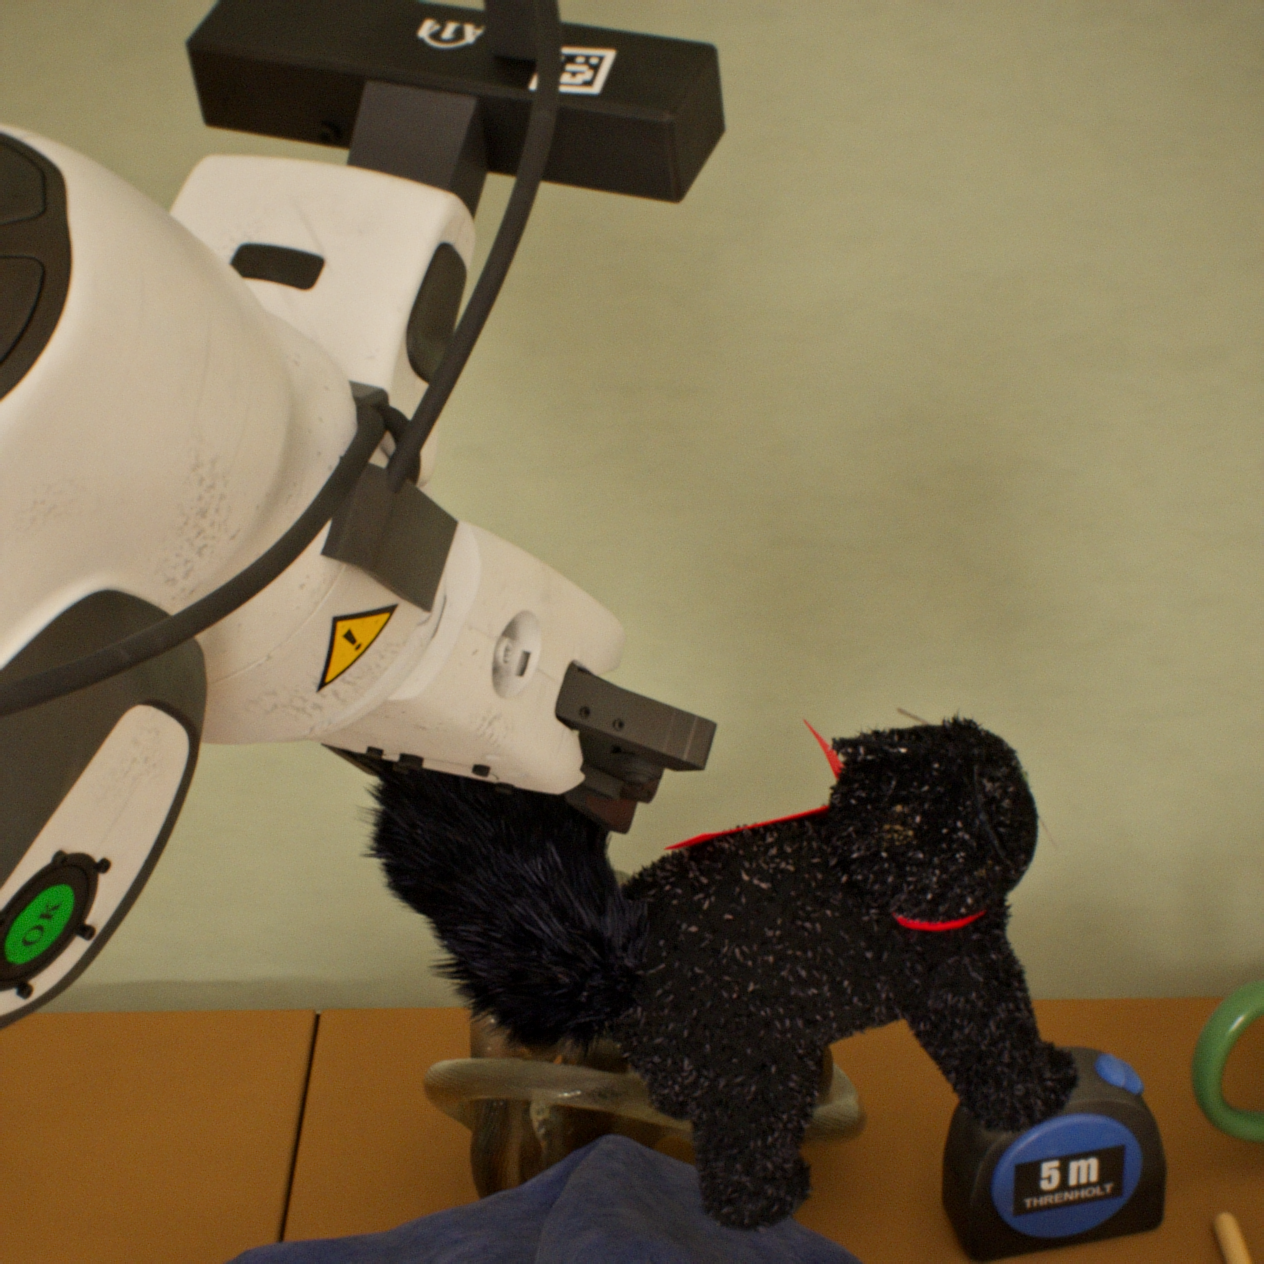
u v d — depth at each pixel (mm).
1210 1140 1275
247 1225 1266
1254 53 1163
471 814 931
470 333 718
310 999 1407
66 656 654
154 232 651
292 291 765
